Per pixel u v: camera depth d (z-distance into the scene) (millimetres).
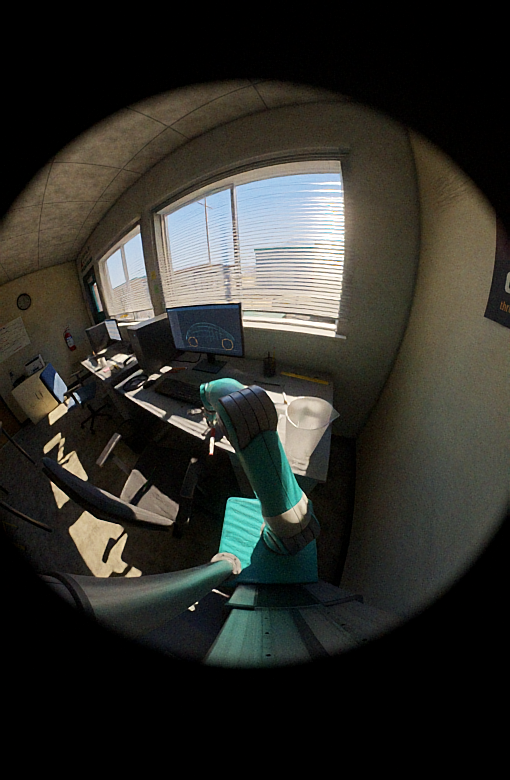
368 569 291
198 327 1009
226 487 1078
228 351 1030
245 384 976
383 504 485
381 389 923
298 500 226
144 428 1494
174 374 1116
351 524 667
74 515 590
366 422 1089
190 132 317
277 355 1150
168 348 1223
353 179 374
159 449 885
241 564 269
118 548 530
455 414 263
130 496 598
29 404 1205
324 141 272
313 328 991
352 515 716
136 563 483
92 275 1806
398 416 644
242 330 921
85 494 209
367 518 549
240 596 145
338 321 852
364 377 945
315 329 973
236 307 851
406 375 635
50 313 1572
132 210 866
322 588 159
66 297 1801
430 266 375
